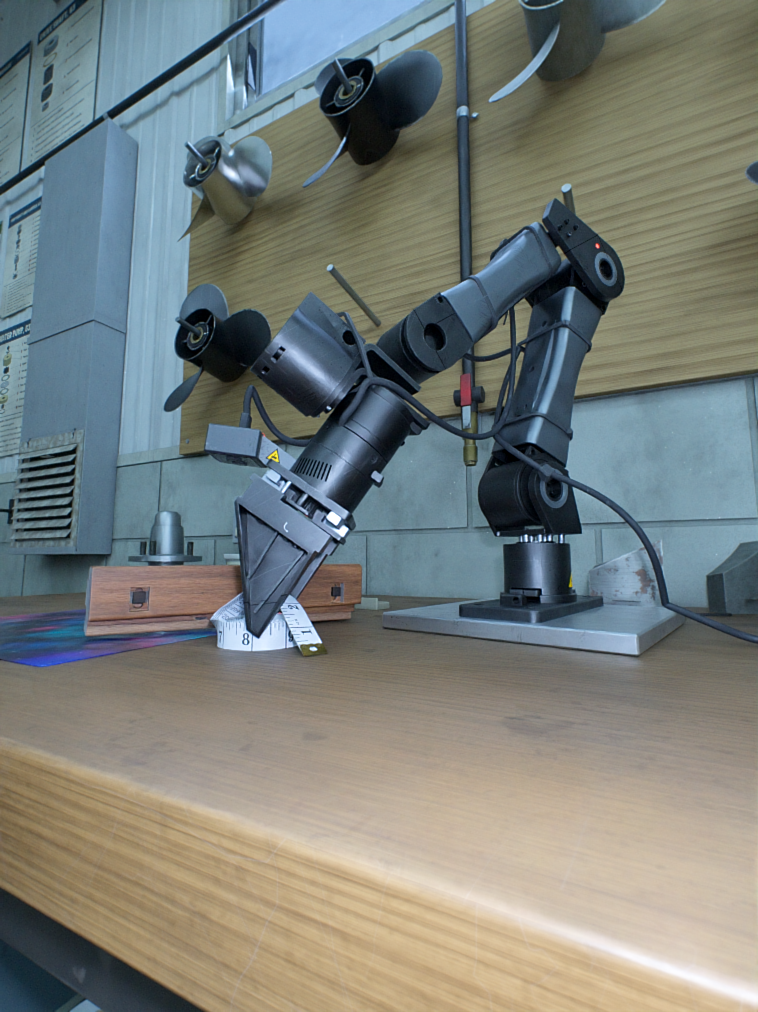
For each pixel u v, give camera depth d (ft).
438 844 0.362
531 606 1.345
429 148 3.062
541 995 0.280
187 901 0.411
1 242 5.870
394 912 0.326
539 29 2.442
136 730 0.604
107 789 0.473
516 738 0.576
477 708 0.692
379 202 3.202
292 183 3.593
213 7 4.401
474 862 0.340
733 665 0.972
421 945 0.315
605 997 0.265
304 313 1.173
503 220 2.777
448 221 2.944
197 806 0.422
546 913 0.291
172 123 4.489
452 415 2.827
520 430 1.559
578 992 0.272
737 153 2.263
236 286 3.760
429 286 2.959
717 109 2.322
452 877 0.324
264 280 3.625
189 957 0.404
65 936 0.588
